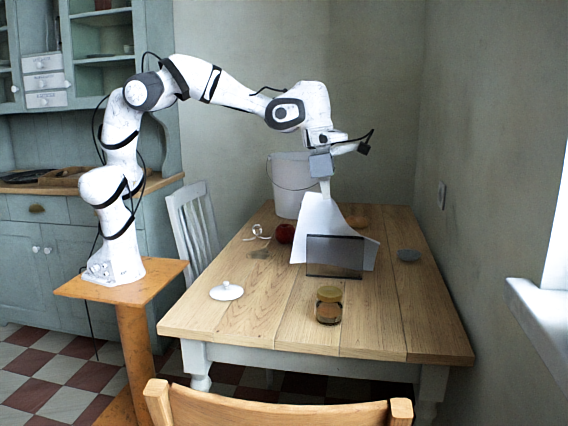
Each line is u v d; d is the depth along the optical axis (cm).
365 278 113.8
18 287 201.5
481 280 83.9
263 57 188.0
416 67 175.7
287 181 164.0
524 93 63.8
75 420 151.8
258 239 146.2
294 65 186.3
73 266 188.6
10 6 172.1
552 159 53.7
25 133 223.8
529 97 61.8
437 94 140.4
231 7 183.9
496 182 77.5
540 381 52.6
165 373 182.9
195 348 96.2
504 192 72.8
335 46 180.1
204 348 97.0
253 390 172.3
